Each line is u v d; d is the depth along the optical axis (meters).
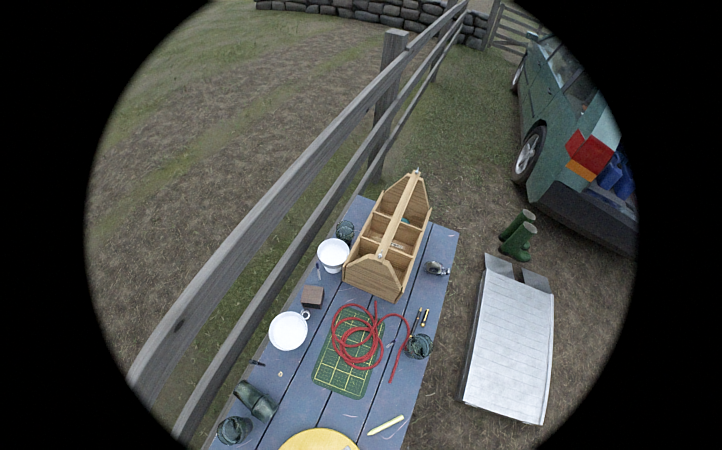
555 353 1.544
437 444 1.227
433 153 2.645
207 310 0.552
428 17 4.944
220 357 0.707
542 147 1.998
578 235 2.178
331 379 0.731
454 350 1.532
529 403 1.264
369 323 0.838
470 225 2.122
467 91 3.650
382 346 0.792
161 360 0.445
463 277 1.834
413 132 2.837
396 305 0.883
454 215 2.171
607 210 1.573
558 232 2.173
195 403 0.625
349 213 1.101
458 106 3.322
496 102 3.553
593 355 1.531
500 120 3.235
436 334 1.583
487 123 3.141
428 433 1.259
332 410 0.685
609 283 1.897
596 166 1.434
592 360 1.509
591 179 1.503
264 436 0.627
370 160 2.111
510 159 2.734
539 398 1.277
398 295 0.837
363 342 0.792
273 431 0.637
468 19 4.644
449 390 1.396
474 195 2.336
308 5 5.683
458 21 3.457
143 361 0.403
